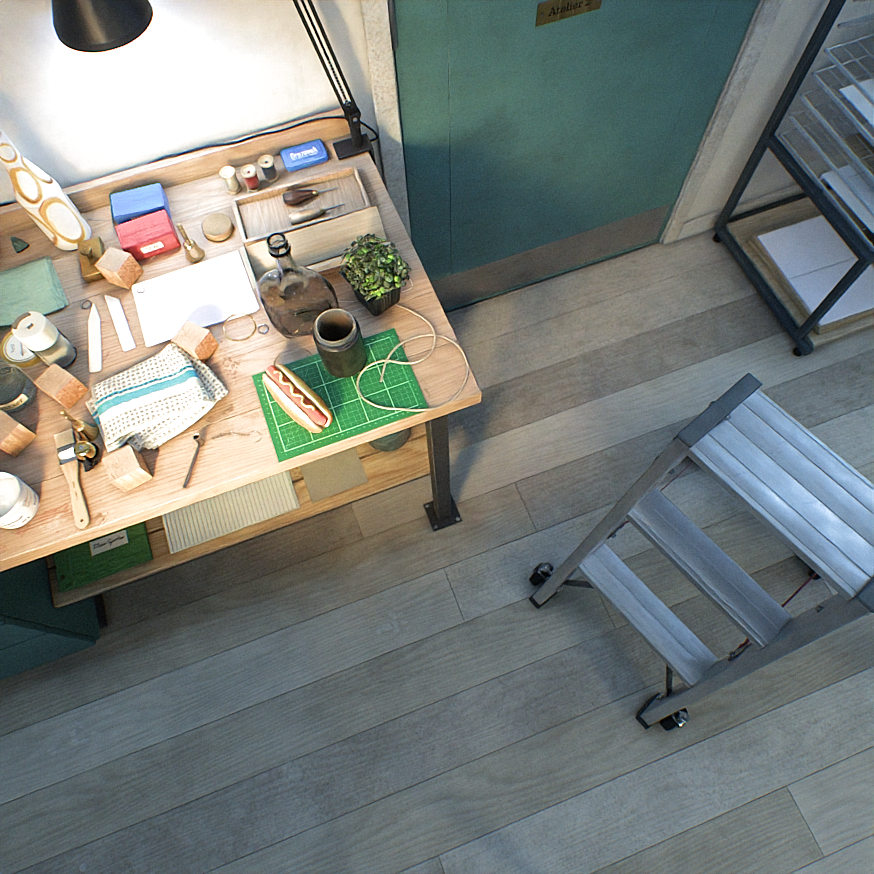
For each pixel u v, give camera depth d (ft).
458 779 5.585
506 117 5.273
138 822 5.530
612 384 7.024
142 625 6.172
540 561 6.298
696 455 4.045
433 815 5.485
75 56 3.743
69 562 5.377
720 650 5.930
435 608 6.153
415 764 5.640
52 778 5.682
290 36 4.080
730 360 7.096
